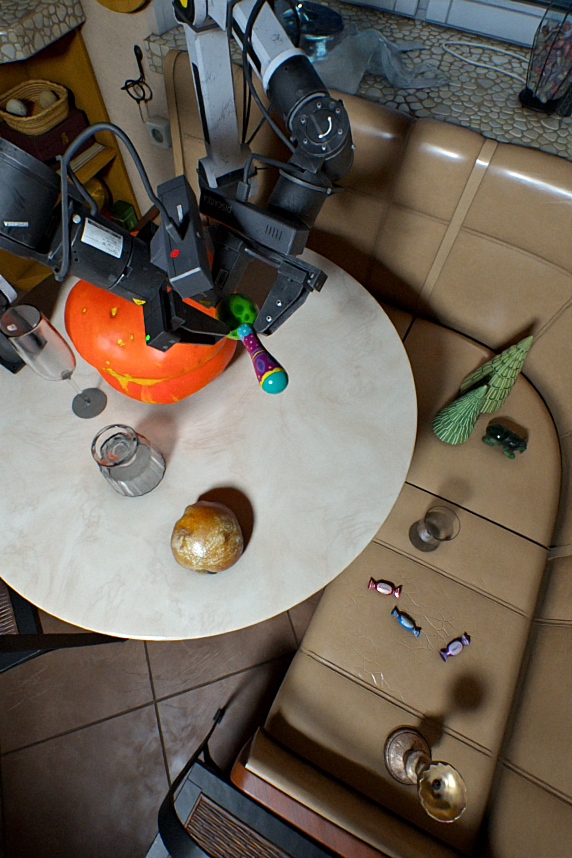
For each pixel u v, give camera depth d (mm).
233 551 570
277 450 676
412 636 815
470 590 858
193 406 709
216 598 581
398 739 729
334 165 469
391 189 959
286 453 674
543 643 794
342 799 671
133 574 593
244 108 694
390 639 812
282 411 706
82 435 684
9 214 301
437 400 1040
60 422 694
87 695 1155
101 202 1633
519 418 1023
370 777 720
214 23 508
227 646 1211
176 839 510
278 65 447
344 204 1032
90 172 1364
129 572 594
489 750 746
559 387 1017
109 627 564
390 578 862
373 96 933
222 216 440
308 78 444
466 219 933
